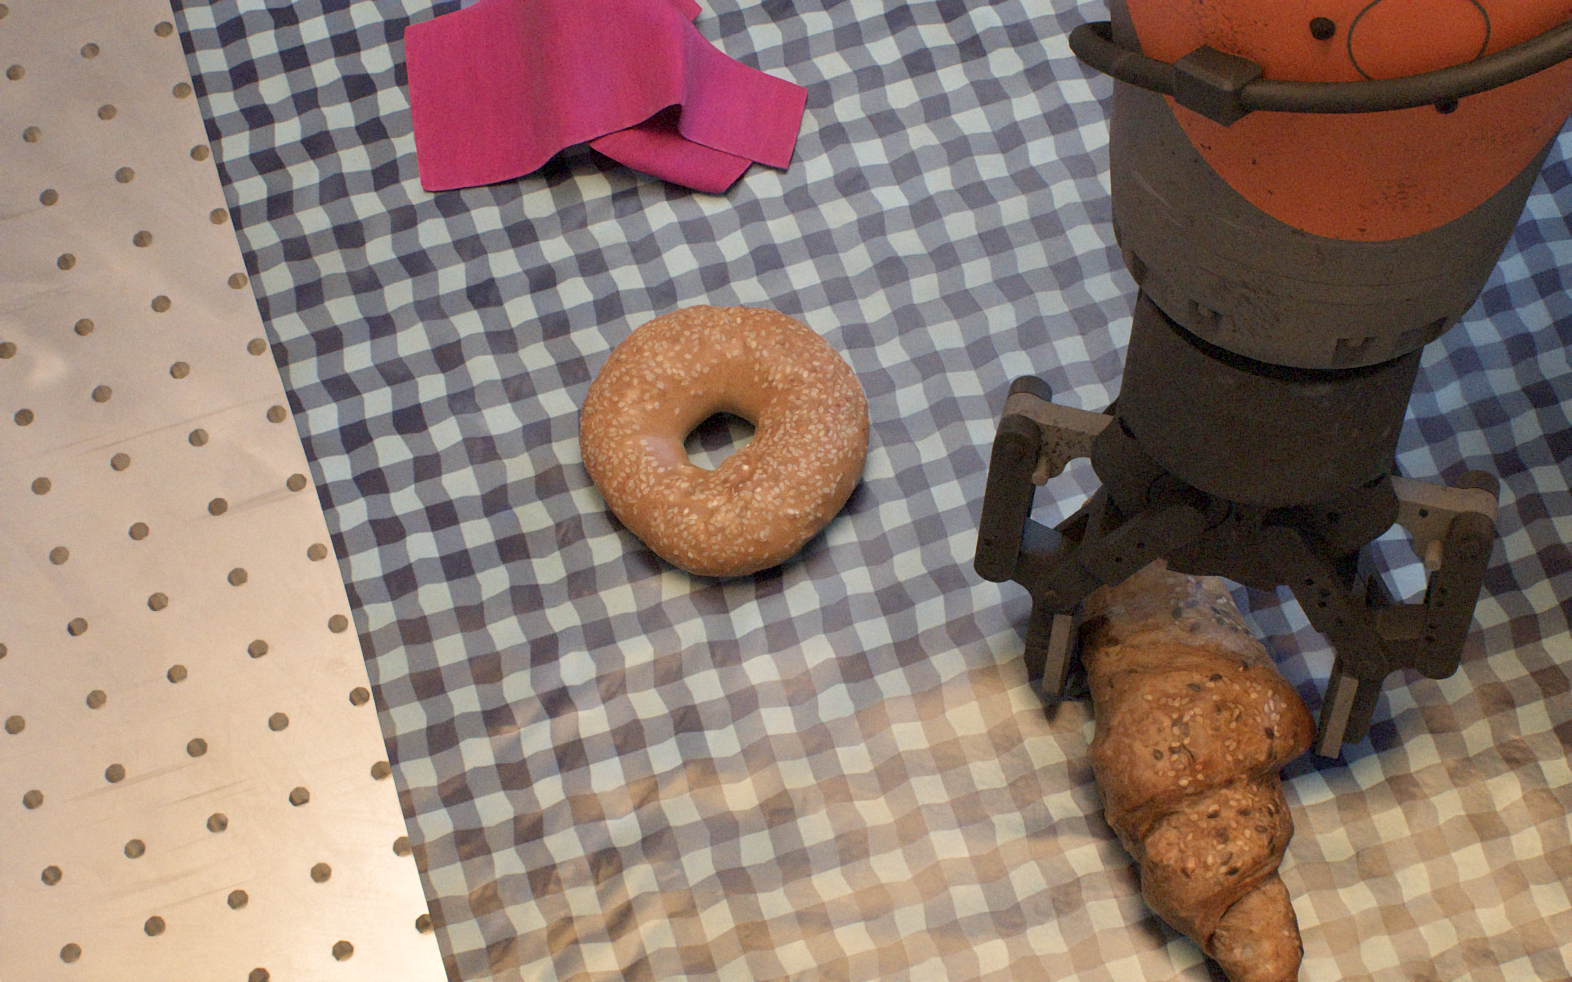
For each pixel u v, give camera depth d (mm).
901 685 927
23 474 965
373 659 936
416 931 904
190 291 988
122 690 936
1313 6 655
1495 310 971
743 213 993
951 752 919
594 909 904
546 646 936
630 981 895
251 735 929
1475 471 835
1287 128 686
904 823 911
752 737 923
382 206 997
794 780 917
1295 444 781
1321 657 927
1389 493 823
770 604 940
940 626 933
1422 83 659
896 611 937
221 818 924
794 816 913
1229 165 705
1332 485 795
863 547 946
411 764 923
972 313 976
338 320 982
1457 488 831
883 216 991
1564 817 906
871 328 975
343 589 946
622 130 988
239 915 907
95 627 944
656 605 941
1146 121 723
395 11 1026
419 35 1015
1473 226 720
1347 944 893
